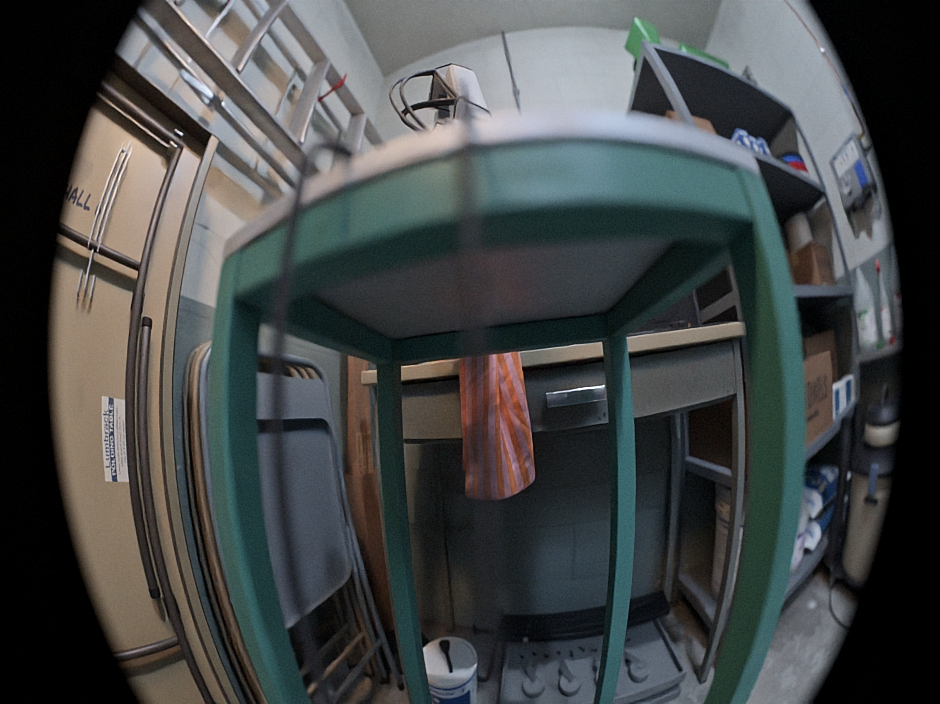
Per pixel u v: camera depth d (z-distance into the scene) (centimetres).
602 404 51.2
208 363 35.0
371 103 132.4
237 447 12.4
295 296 14.7
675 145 9.3
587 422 51.5
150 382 19.6
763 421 8.5
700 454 71.1
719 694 5.5
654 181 9.3
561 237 12.2
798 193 43.2
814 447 28.6
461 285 25.4
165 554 15.1
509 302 30.8
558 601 85.7
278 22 49.0
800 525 29.1
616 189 9.6
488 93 120.5
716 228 9.7
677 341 45.6
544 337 37.8
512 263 22.0
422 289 25.3
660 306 23.0
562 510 90.6
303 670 40.2
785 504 5.9
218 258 48.3
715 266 13.8
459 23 117.8
